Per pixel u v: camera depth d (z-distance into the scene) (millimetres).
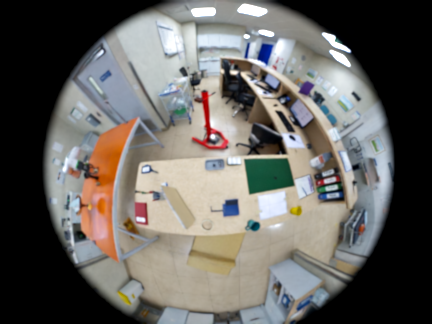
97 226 365
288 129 924
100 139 788
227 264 923
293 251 963
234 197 675
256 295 638
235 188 698
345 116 1029
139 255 906
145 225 558
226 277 890
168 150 1677
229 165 761
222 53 2330
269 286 698
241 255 1064
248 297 631
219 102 2232
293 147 853
